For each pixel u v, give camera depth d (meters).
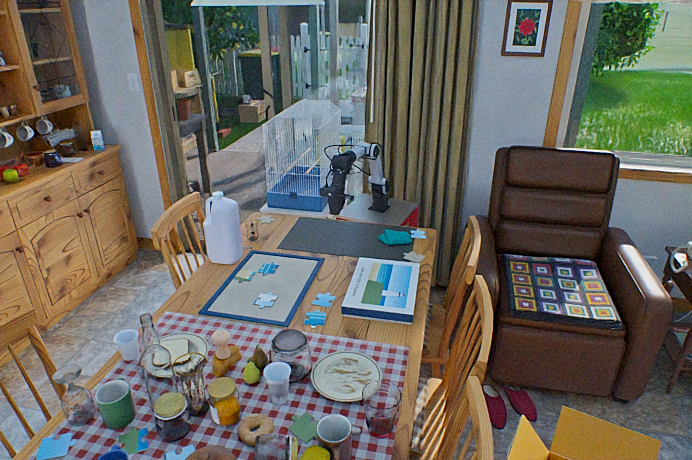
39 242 2.576
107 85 3.107
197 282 1.800
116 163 3.131
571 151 2.428
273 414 1.226
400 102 2.616
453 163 2.702
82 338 2.665
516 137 2.675
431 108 2.681
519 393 2.218
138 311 2.901
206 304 1.655
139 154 3.286
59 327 2.754
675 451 1.980
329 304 1.665
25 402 2.231
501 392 2.301
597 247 2.507
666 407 2.201
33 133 2.714
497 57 2.517
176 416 1.118
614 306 2.192
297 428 1.179
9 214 2.378
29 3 2.504
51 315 2.713
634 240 2.777
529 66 2.501
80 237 2.881
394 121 2.781
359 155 2.073
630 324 2.054
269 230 2.203
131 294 3.068
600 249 2.542
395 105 2.736
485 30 2.473
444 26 2.394
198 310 1.638
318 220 2.298
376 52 2.577
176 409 1.117
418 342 1.486
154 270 3.341
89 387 1.308
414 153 2.720
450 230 2.891
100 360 2.503
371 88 2.668
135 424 1.193
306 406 1.250
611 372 2.091
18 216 2.432
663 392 2.287
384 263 1.841
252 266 1.900
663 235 2.726
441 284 3.083
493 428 2.106
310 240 2.109
